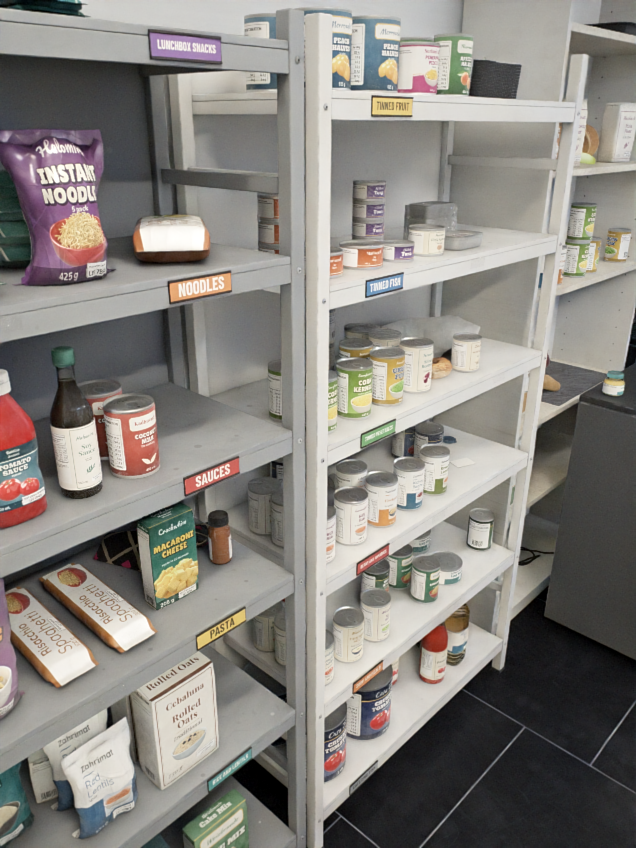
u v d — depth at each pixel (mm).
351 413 1425
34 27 749
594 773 1958
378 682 1840
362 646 1691
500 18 1795
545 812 1846
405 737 1923
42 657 1097
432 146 1884
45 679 1077
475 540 2112
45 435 1207
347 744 1871
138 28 832
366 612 1725
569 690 2244
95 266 920
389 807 1857
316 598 1426
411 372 1555
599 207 2518
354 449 1381
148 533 1184
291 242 1105
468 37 1340
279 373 1381
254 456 1180
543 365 1902
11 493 917
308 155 1108
